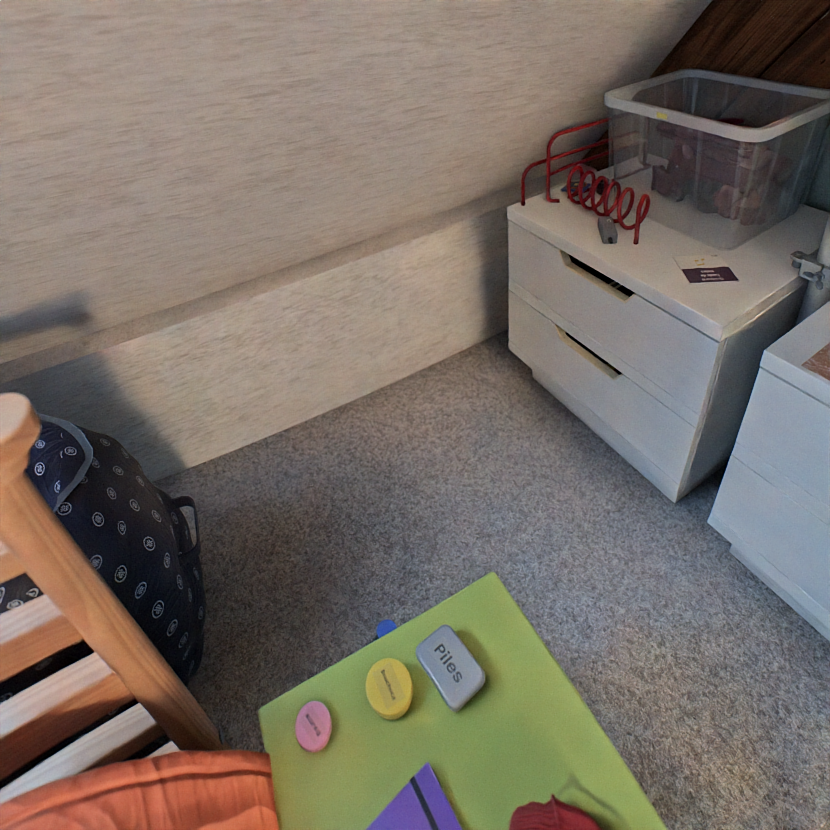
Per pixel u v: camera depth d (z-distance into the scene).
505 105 1.090
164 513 0.761
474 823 0.449
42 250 0.811
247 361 1.275
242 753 0.470
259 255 1.196
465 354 1.575
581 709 0.508
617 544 0.977
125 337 1.136
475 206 1.479
